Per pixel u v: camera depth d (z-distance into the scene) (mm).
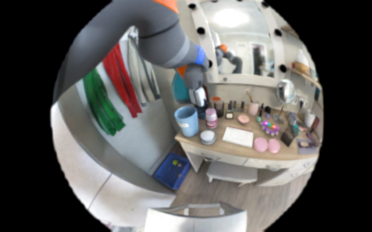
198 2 170
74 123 91
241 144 311
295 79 178
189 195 658
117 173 215
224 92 608
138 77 593
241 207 356
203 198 597
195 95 450
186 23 362
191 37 439
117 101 561
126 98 538
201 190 686
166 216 140
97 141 259
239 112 508
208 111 420
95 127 365
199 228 86
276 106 403
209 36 364
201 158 945
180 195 670
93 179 91
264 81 360
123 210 136
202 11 233
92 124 326
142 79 638
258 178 514
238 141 328
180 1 192
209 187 695
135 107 716
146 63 616
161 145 1115
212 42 388
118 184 186
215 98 621
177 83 666
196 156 775
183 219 129
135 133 759
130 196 217
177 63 202
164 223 109
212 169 510
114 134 513
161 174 888
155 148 1019
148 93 720
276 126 283
